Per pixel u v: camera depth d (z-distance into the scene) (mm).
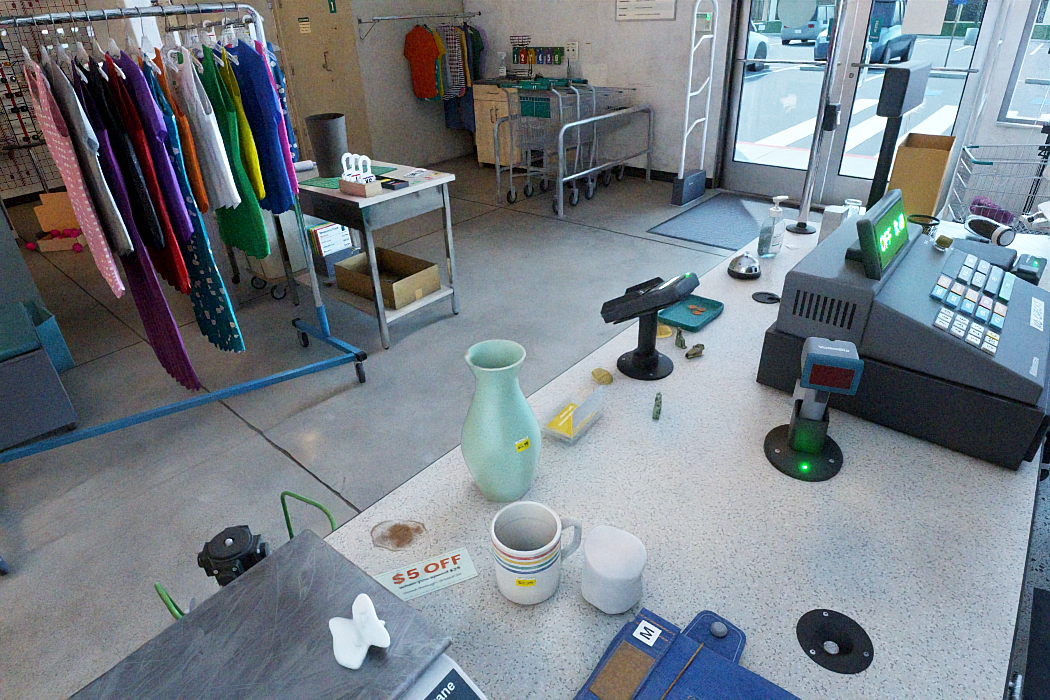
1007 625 633
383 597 586
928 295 932
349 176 2775
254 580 609
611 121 5734
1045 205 1961
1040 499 1966
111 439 2505
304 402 2697
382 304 2972
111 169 1879
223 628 560
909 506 799
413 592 717
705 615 644
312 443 2432
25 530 2045
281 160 2265
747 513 805
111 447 2456
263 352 3126
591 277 3807
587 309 3406
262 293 3817
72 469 2336
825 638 649
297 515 2077
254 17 2194
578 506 832
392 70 6136
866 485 839
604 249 4238
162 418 2629
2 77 4506
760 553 745
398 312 3086
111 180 1897
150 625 1698
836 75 4495
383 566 754
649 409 1025
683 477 874
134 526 2051
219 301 2303
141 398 2781
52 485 2254
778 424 972
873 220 898
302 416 2602
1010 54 3719
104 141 1798
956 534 751
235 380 2890
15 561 1919
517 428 780
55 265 4521
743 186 5356
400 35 6074
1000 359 819
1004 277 1032
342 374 2897
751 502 823
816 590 692
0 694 1509
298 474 2267
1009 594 668
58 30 6109
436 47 5800
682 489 852
